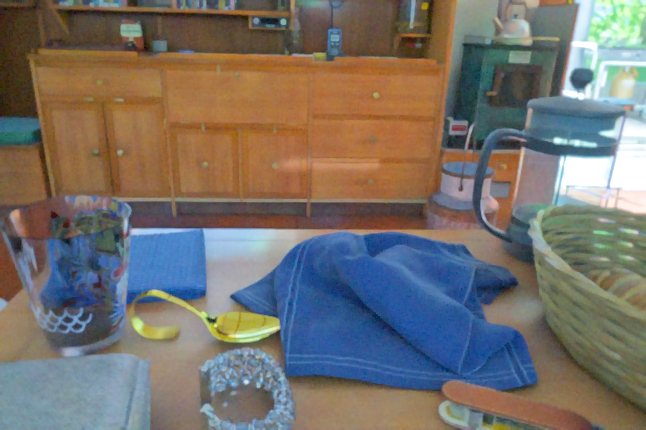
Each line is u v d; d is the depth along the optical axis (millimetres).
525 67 2417
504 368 388
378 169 2605
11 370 315
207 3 2632
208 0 2665
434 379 376
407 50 2852
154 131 2467
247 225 2540
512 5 2555
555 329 426
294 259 481
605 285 433
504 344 399
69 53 2302
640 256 495
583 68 524
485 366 392
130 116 2434
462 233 652
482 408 323
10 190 2499
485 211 1953
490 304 486
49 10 2662
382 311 406
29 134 2429
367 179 2620
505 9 2422
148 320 444
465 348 379
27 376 310
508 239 587
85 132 2447
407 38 2829
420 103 2499
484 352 388
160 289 473
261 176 2582
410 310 399
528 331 445
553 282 402
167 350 405
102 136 2455
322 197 2639
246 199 2616
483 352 388
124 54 2319
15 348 401
